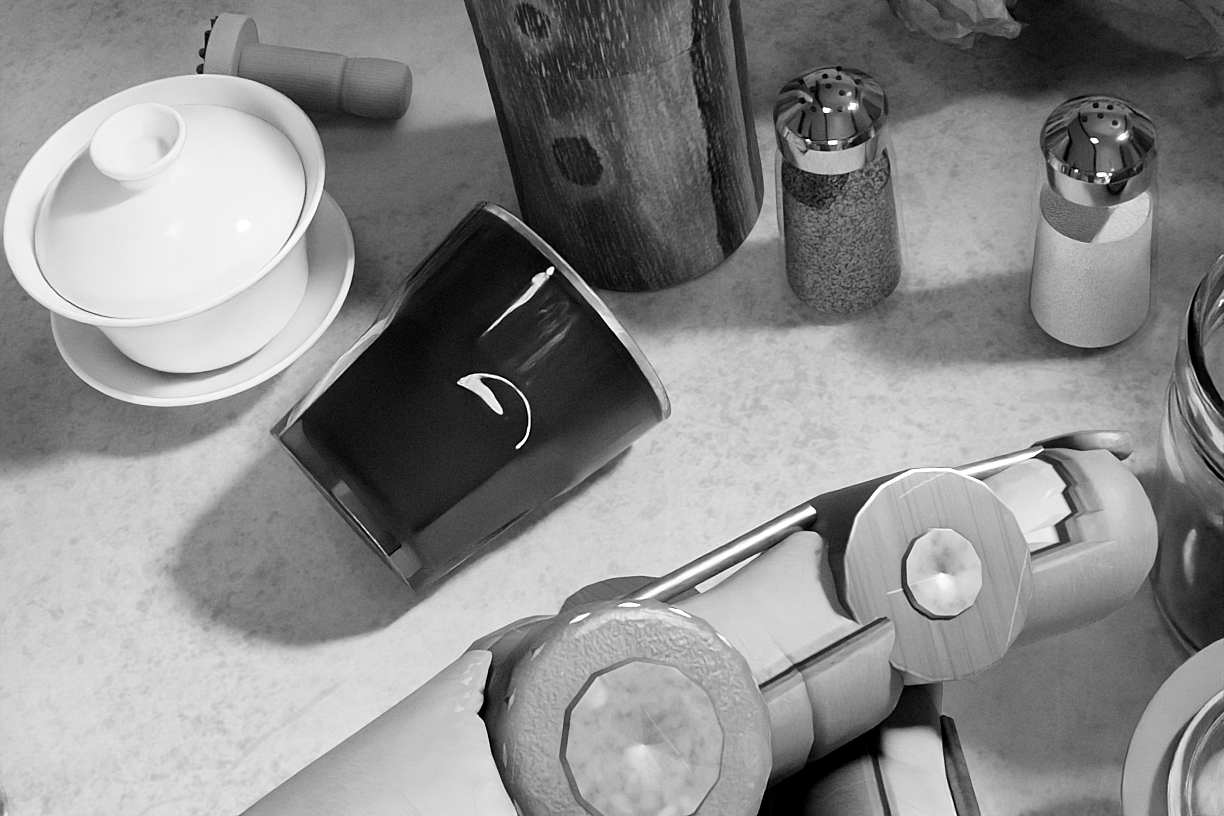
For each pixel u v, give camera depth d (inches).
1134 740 19.34
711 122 24.85
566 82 23.73
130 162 24.80
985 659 6.86
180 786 23.43
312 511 25.43
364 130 29.16
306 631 24.42
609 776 6.22
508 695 6.21
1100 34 28.31
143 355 25.70
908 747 7.28
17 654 24.79
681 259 26.29
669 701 6.32
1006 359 25.32
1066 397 24.87
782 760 6.64
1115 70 27.88
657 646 6.36
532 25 23.09
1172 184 26.58
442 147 28.75
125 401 26.87
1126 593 7.26
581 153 24.69
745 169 26.15
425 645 24.09
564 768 6.19
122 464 26.27
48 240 25.05
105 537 25.63
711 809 6.33
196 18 31.08
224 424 26.42
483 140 28.72
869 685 6.72
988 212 26.72
